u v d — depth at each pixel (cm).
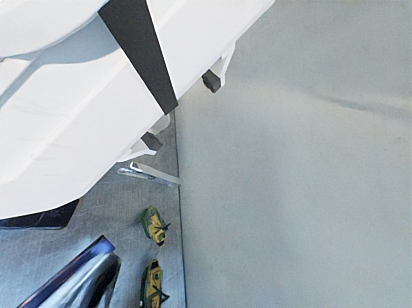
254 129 32.6
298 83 27.1
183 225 46.5
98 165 7.6
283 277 24.7
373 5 21.1
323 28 25.4
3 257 21.3
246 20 7.6
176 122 58.8
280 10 31.8
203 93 48.2
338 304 19.7
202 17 5.6
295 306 23.0
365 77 20.7
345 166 21.0
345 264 19.7
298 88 27.0
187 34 5.7
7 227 20.9
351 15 22.8
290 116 27.4
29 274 22.5
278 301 24.8
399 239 16.9
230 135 37.4
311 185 23.6
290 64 28.7
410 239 16.3
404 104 17.9
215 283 34.6
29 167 5.1
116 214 33.5
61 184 6.7
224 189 36.4
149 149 11.9
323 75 24.4
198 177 44.3
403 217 16.9
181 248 43.4
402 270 16.4
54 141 5.1
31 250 23.3
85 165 6.9
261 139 31.0
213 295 34.6
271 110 30.3
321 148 23.3
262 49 33.8
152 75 5.1
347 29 22.9
